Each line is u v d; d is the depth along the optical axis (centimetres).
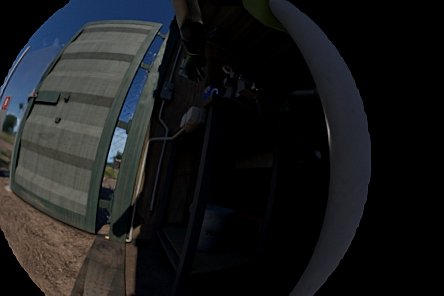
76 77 93.1
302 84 157.1
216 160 121.9
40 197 75.4
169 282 55.2
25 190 70.5
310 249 80.9
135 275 55.2
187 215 109.3
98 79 97.9
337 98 7.4
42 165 82.3
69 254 49.6
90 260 53.8
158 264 72.1
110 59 105.2
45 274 22.2
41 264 26.4
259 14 21.9
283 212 140.5
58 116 89.9
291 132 158.1
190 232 46.6
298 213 124.6
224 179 122.7
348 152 6.4
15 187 65.9
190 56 38.3
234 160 118.2
